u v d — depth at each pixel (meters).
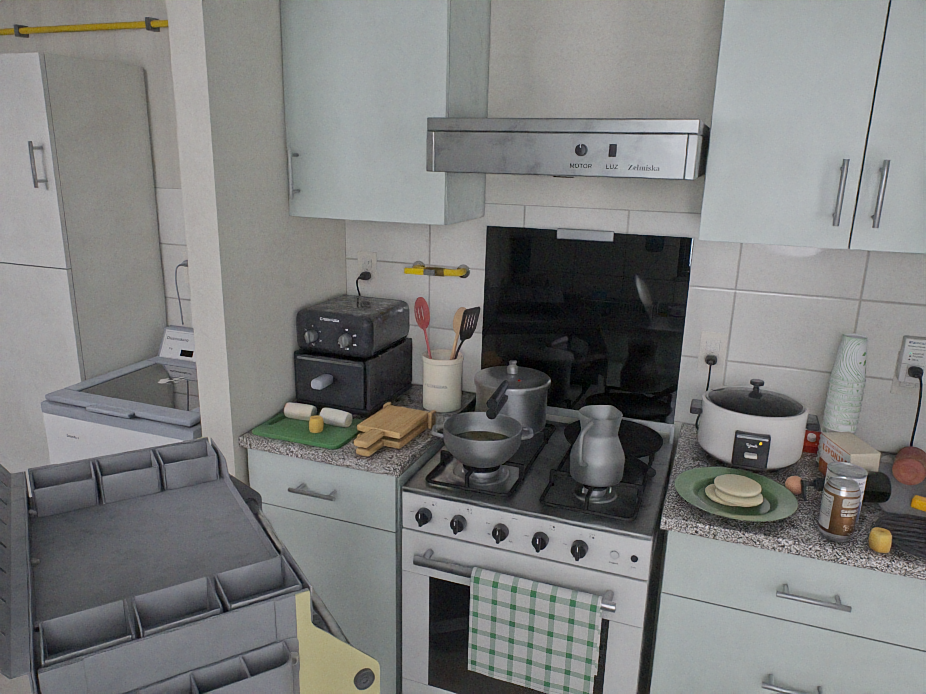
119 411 2.015
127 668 0.920
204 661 0.975
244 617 0.991
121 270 2.431
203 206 1.734
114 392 2.258
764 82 1.501
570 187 2.017
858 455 1.619
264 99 1.845
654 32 1.843
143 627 1.028
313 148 1.920
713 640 1.568
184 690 0.960
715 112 1.548
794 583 1.472
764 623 1.516
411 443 1.878
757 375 1.955
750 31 1.487
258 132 1.837
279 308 2.015
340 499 1.845
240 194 1.799
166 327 2.579
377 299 2.194
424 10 1.721
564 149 1.526
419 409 2.124
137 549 1.232
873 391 1.861
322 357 2.026
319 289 2.202
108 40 2.460
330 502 1.860
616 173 1.500
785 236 1.559
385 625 1.895
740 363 1.964
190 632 0.954
